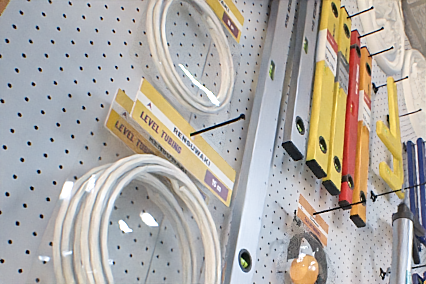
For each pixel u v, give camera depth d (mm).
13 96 738
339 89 1558
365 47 1794
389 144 1721
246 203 1064
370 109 1726
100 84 869
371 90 1892
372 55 1799
